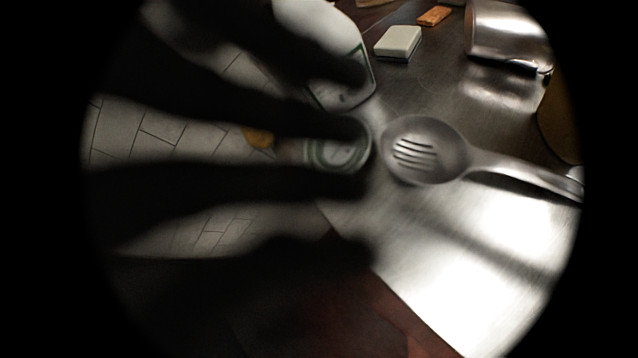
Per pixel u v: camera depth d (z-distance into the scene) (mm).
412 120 152
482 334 64
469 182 128
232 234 446
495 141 122
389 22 280
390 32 217
